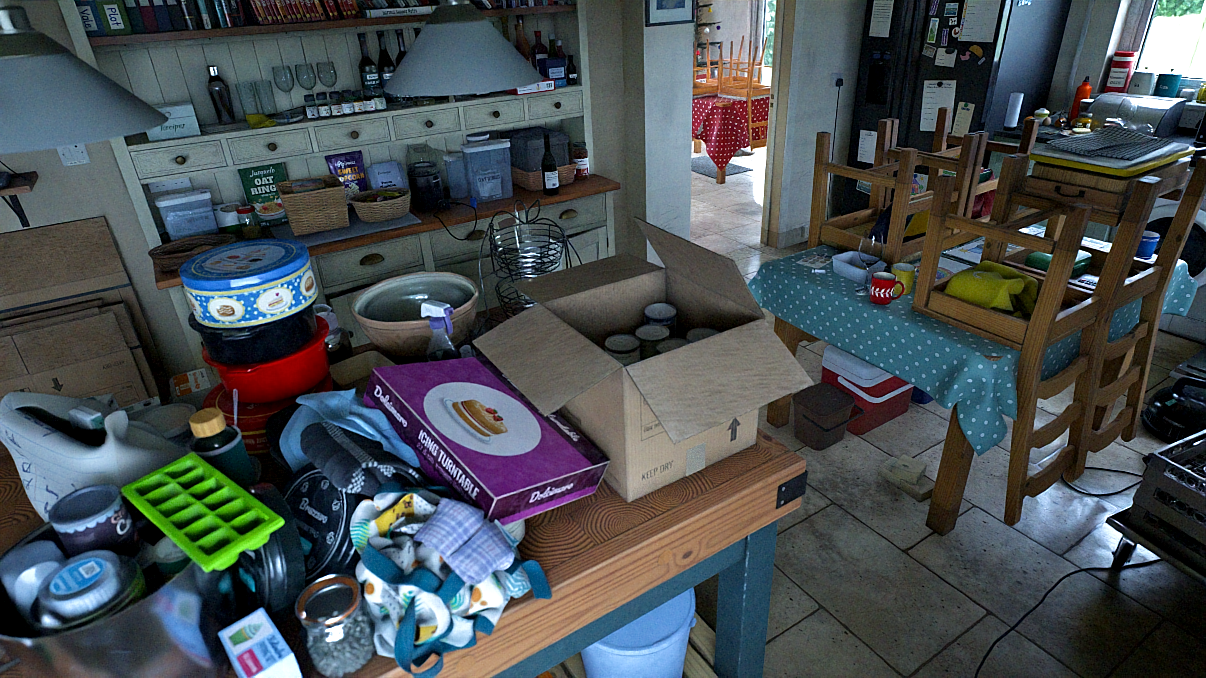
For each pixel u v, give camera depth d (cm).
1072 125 401.6
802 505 260.6
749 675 172.7
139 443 118.7
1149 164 207.7
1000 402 210.6
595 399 132.7
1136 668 195.5
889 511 255.7
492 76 119.9
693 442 137.0
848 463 281.3
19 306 266.3
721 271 132.0
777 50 444.6
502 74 121.1
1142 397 253.8
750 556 151.4
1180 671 194.1
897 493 264.2
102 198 273.5
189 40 266.8
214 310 140.4
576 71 339.5
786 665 201.1
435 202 311.1
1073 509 252.6
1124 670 195.1
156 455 115.2
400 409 124.9
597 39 362.2
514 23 334.1
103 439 120.2
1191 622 208.0
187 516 97.0
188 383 167.9
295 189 285.4
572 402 143.1
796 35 432.5
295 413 136.2
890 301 237.2
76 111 93.3
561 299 146.7
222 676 102.0
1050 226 262.0
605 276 156.7
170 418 147.5
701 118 645.3
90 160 266.9
